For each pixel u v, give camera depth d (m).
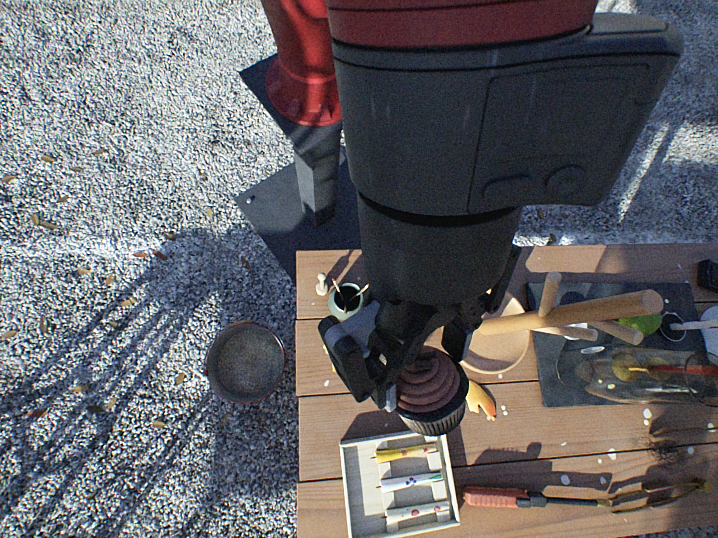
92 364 1.232
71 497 1.127
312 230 1.425
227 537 1.142
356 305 0.583
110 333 1.264
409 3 0.082
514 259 0.214
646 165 1.706
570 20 0.086
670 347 0.625
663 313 0.640
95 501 1.145
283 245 1.396
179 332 1.293
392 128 0.105
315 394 0.555
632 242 1.605
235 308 1.327
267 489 1.193
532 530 0.537
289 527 1.171
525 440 0.569
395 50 0.093
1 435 1.163
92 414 1.196
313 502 0.516
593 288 0.638
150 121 1.487
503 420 0.573
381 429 0.550
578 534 0.542
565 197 0.116
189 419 1.234
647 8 1.985
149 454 1.184
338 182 1.491
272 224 1.413
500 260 0.149
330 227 1.436
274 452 1.236
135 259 1.338
